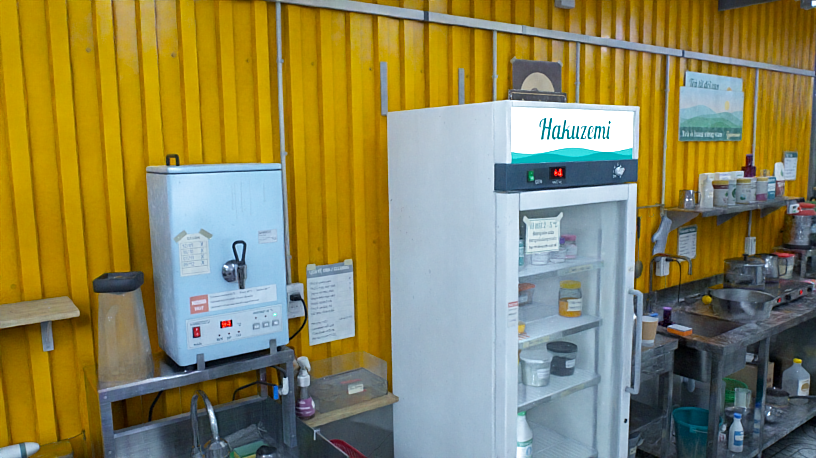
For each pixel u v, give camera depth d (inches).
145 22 74.62
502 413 73.72
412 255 85.41
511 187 70.18
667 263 144.10
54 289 72.35
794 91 180.47
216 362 74.35
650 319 118.51
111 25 72.44
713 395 116.26
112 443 66.49
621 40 130.34
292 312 88.46
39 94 69.54
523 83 113.17
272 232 75.53
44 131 70.20
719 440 132.82
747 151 165.50
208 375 72.16
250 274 74.39
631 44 129.68
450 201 77.83
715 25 150.21
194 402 76.31
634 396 144.48
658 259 139.93
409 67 98.08
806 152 188.31
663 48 136.64
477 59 106.21
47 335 69.68
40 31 68.97
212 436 70.70
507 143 69.18
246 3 82.60
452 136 76.40
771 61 170.90
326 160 91.01
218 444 70.41
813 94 189.26
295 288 88.38
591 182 78.50
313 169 90.87
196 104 79.20
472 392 77.72
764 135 170.49
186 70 78.05
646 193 140.88
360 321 97.22
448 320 80.31
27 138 68.64
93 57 72.43
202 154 81.14
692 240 152.42
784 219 173.94
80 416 75.26
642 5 132.68
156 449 78.99
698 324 136.30
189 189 69.16
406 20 96.89
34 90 69.21
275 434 85.59
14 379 70.72
